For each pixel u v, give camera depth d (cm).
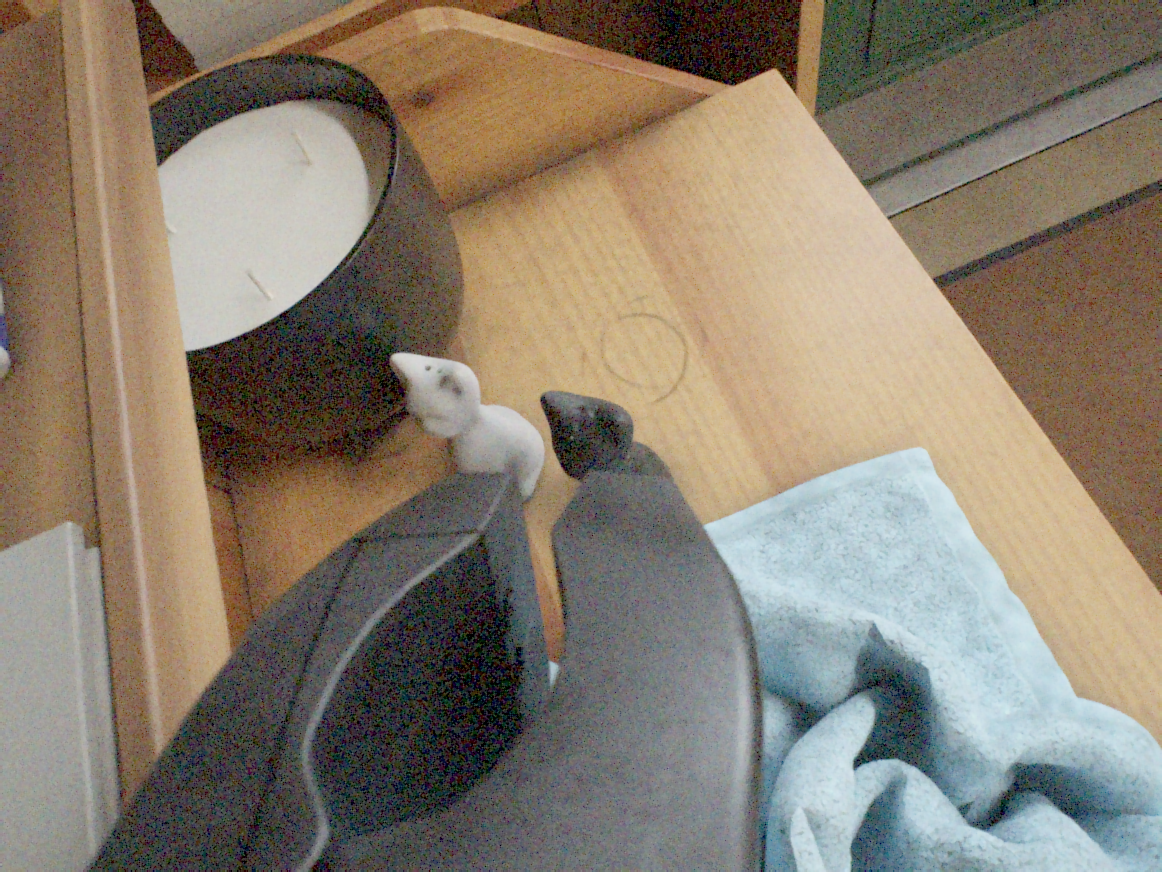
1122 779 26.5
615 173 47.9
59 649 17.0
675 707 8.6
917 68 114.9
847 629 29.9
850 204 43.7
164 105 35.8
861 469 36.3
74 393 21.2
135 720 15.1
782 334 41.3
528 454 38.7
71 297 22.7
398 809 11.2
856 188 44.0
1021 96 129.2
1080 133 132.3
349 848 8.9
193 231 35.2
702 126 48.0
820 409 39.2
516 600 14.5
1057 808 27.9
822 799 25.8
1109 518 106.6
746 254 43.7
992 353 119.2
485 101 43.4
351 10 43.5
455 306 37.3
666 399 41.1
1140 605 32.9
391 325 32.6
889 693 31.4
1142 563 103.6
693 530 11.9
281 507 43.2
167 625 16.5
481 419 34.9
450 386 31.3
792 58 58.6
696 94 48.4
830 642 30.2
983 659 32.0
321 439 37.1
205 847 7.6
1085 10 116.8
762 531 36.8
